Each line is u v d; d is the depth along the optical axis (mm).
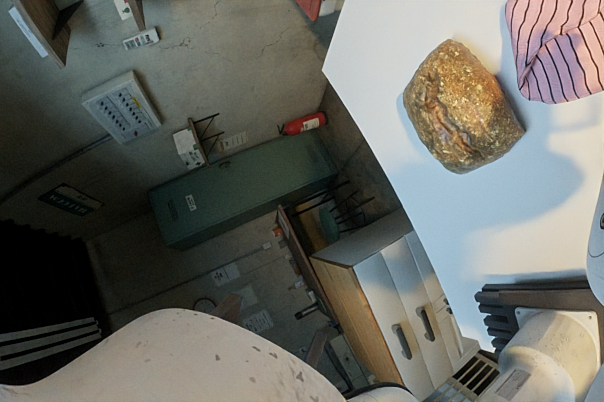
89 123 1063
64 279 1604
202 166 2243
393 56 383
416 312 888
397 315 874
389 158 526
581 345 155
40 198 1233
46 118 834
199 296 2340
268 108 1911
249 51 1267
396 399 213
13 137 750
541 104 202
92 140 1180
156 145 1601
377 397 216
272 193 2274
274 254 2606
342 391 1946
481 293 359
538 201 248
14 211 1123
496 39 215
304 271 2285
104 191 1693
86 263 2043
